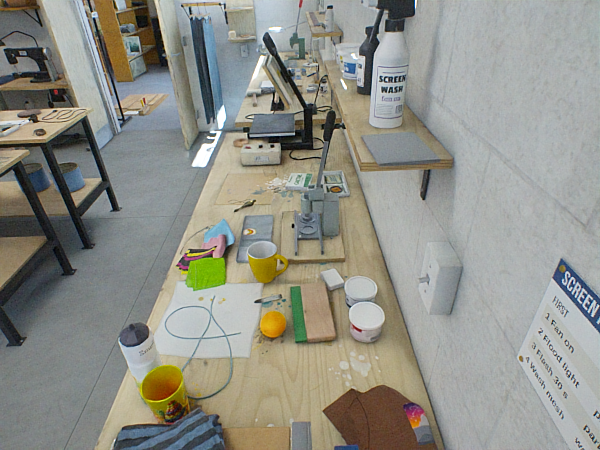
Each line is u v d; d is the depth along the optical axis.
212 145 4.407
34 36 4.199
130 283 2.443
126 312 2.229
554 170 0.392
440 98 0.698
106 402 1.755
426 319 0.825
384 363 0.897
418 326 0.885
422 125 0.782
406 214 0.952
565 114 0.373
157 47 8.315
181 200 3.336
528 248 0.442
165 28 3.650
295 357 0.921
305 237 1.291
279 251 1.277
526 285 0.449
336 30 2.125
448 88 0.660
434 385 0.788
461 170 0.618
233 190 1.654
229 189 1.664
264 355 0.929
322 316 0.997
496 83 0.500
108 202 3.356
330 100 2.591
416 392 0.833
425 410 0.798
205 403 0.830
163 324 1.024
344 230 1.366
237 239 1.345
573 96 0.362
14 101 4.589
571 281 0.370
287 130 1.914
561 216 0.384
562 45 0.374
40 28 4.156
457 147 0.631
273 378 0.875
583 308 0.356
